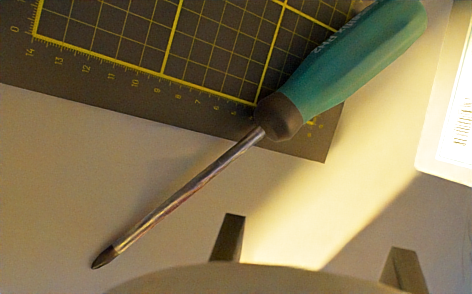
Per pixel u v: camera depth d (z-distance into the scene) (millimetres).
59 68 150
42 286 170
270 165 213
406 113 256
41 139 156
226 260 67
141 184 180
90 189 170
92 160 167
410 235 291
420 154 268
